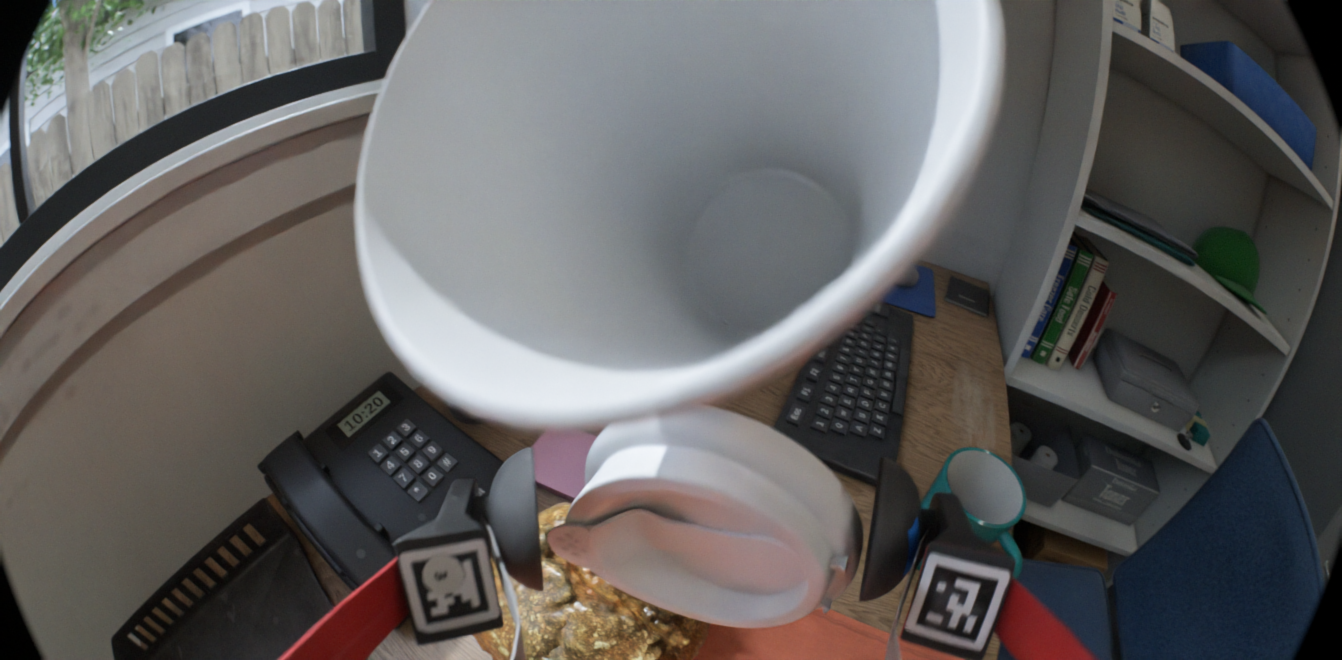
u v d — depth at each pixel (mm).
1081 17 304
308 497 248
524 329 66
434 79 63
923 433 429
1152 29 220
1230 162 242
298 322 342
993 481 284
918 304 666
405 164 62
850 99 77
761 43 82
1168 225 423
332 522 244
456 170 72
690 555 127
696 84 101
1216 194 301
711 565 124
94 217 98
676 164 129
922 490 366
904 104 52
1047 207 501
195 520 241
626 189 119
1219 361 366
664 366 63
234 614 198
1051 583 457
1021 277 593
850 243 130
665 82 98
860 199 104
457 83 67
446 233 68
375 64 360
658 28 81
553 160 94
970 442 411
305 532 255
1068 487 600
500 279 74
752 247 145
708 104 109
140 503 173
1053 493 629
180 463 227
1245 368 269
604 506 109
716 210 151
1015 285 620
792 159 130
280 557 266
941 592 63
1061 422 726
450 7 57
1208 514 225
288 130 251
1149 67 259
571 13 72
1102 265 458
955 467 300
